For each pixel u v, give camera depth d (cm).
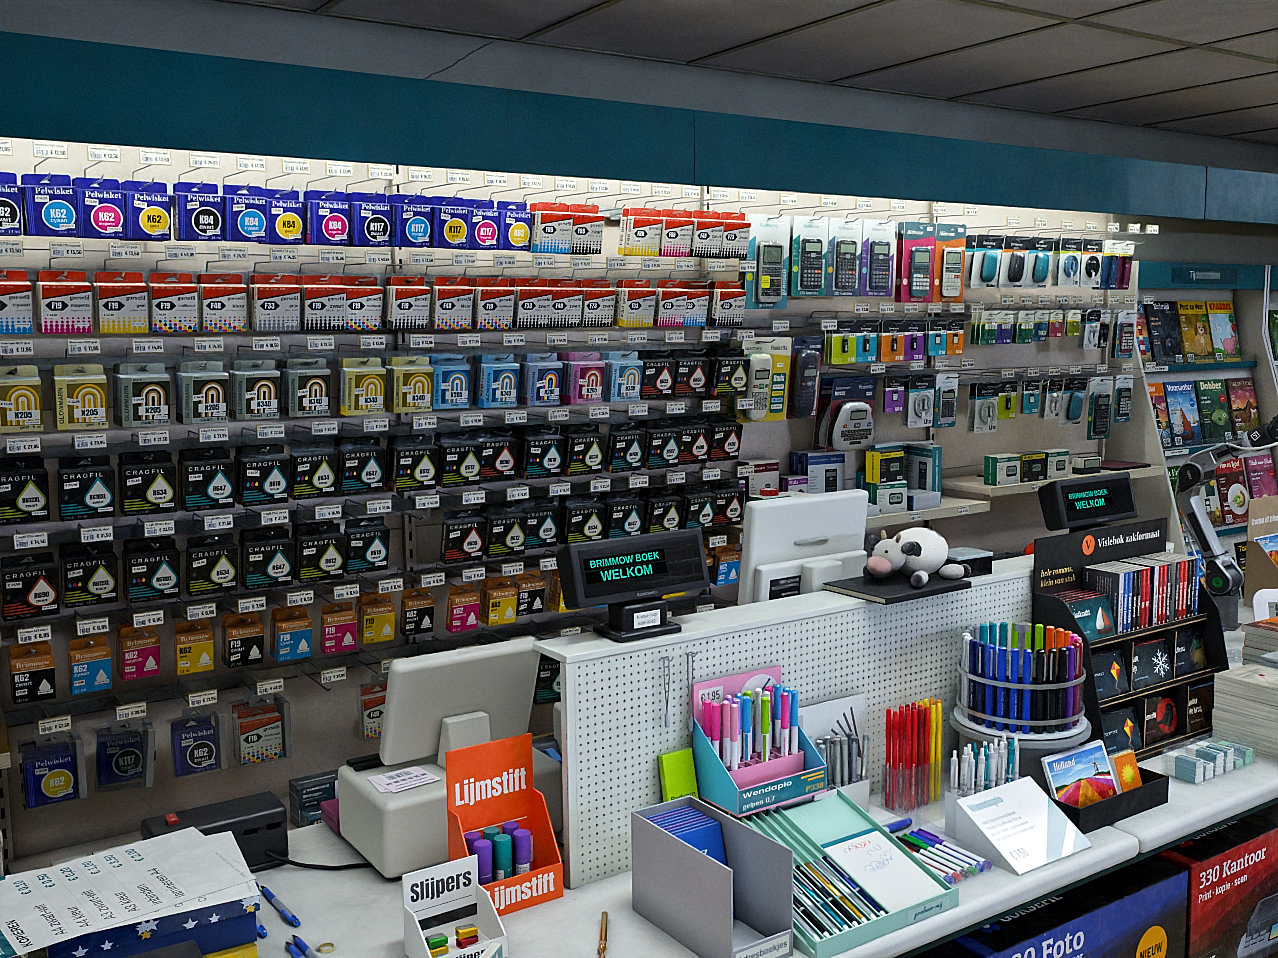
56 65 241.4
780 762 182.8
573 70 361.7
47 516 270.5
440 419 340.5
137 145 251.1
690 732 181.7
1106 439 516.3
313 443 301.2
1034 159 408.0
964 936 180.0
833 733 196.3
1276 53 381.0
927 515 413.0
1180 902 200.8
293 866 180.7
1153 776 202.6
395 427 328.4
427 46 335.5
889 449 411.7
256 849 178.2
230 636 290.2
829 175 357.7
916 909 161.4
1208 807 199.2
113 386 277.3
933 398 422.6
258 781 321.0
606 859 175.2
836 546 216.0
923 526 455.4
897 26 339.5
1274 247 584.7
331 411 322.6
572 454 338.9
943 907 164.4
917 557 204.9
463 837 164.4
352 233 299.4
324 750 330.5
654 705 177.5
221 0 303.1
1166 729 228.1
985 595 217.0
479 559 326.7
